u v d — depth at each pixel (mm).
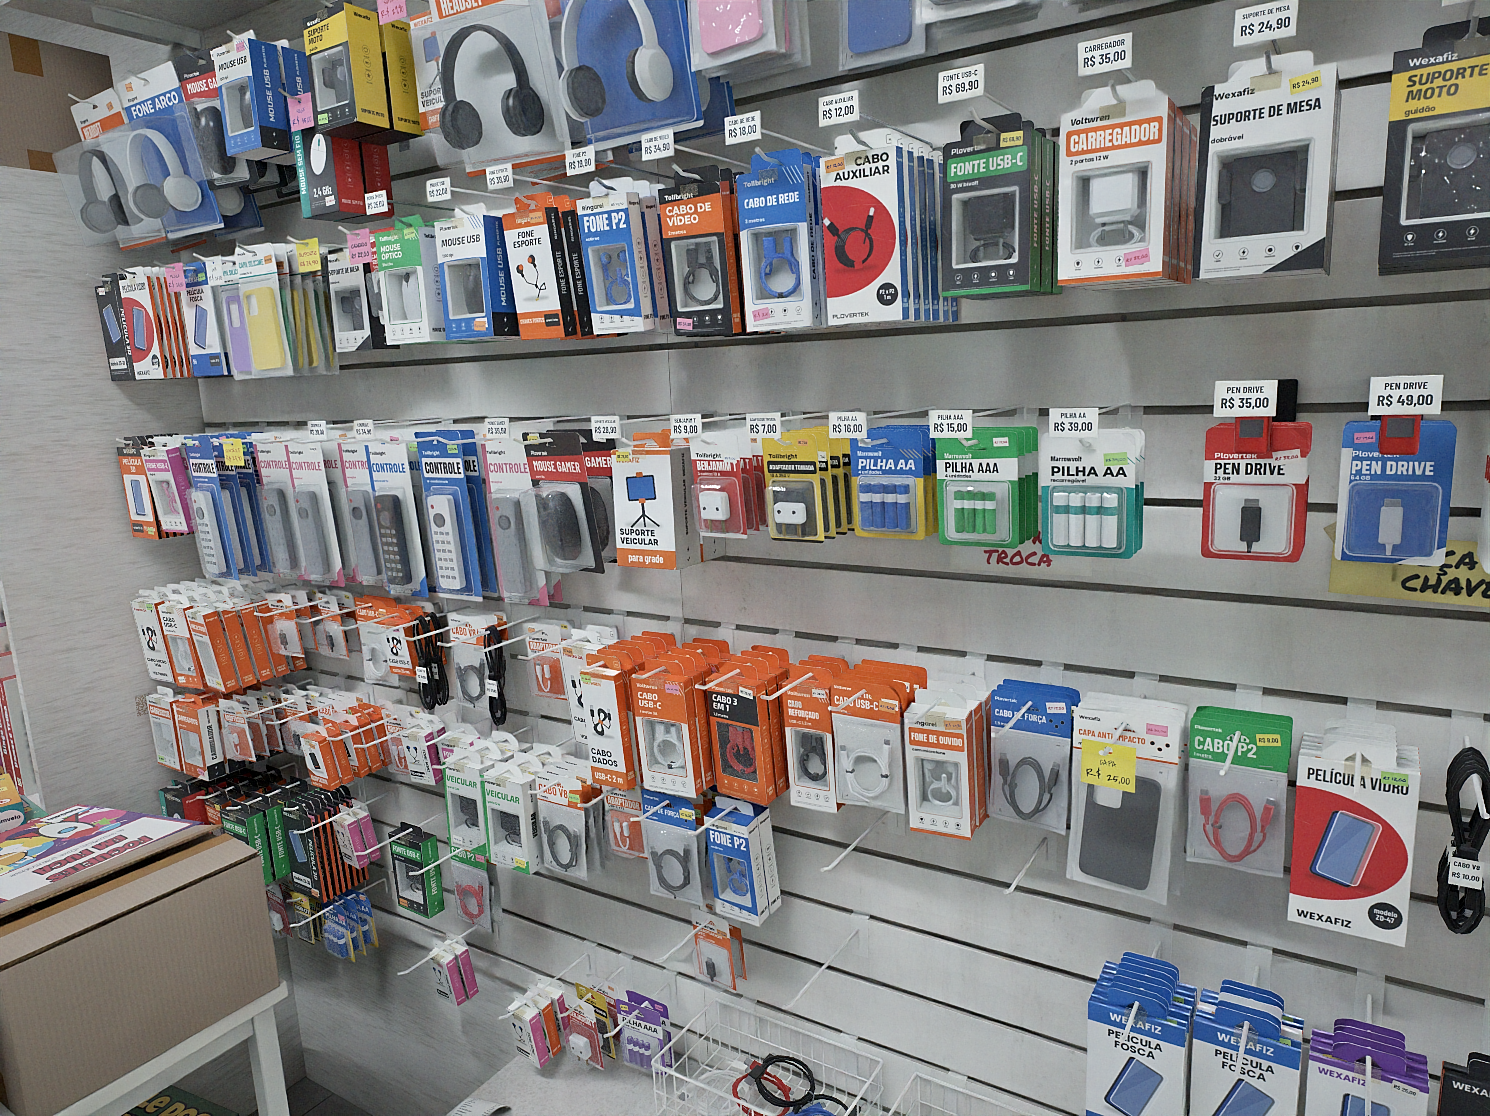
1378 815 920
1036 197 933
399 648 1664
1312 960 1082
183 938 1268
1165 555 1076
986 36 1078
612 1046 1591
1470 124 718
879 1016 1396
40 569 1821
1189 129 910
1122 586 1119
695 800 1357
